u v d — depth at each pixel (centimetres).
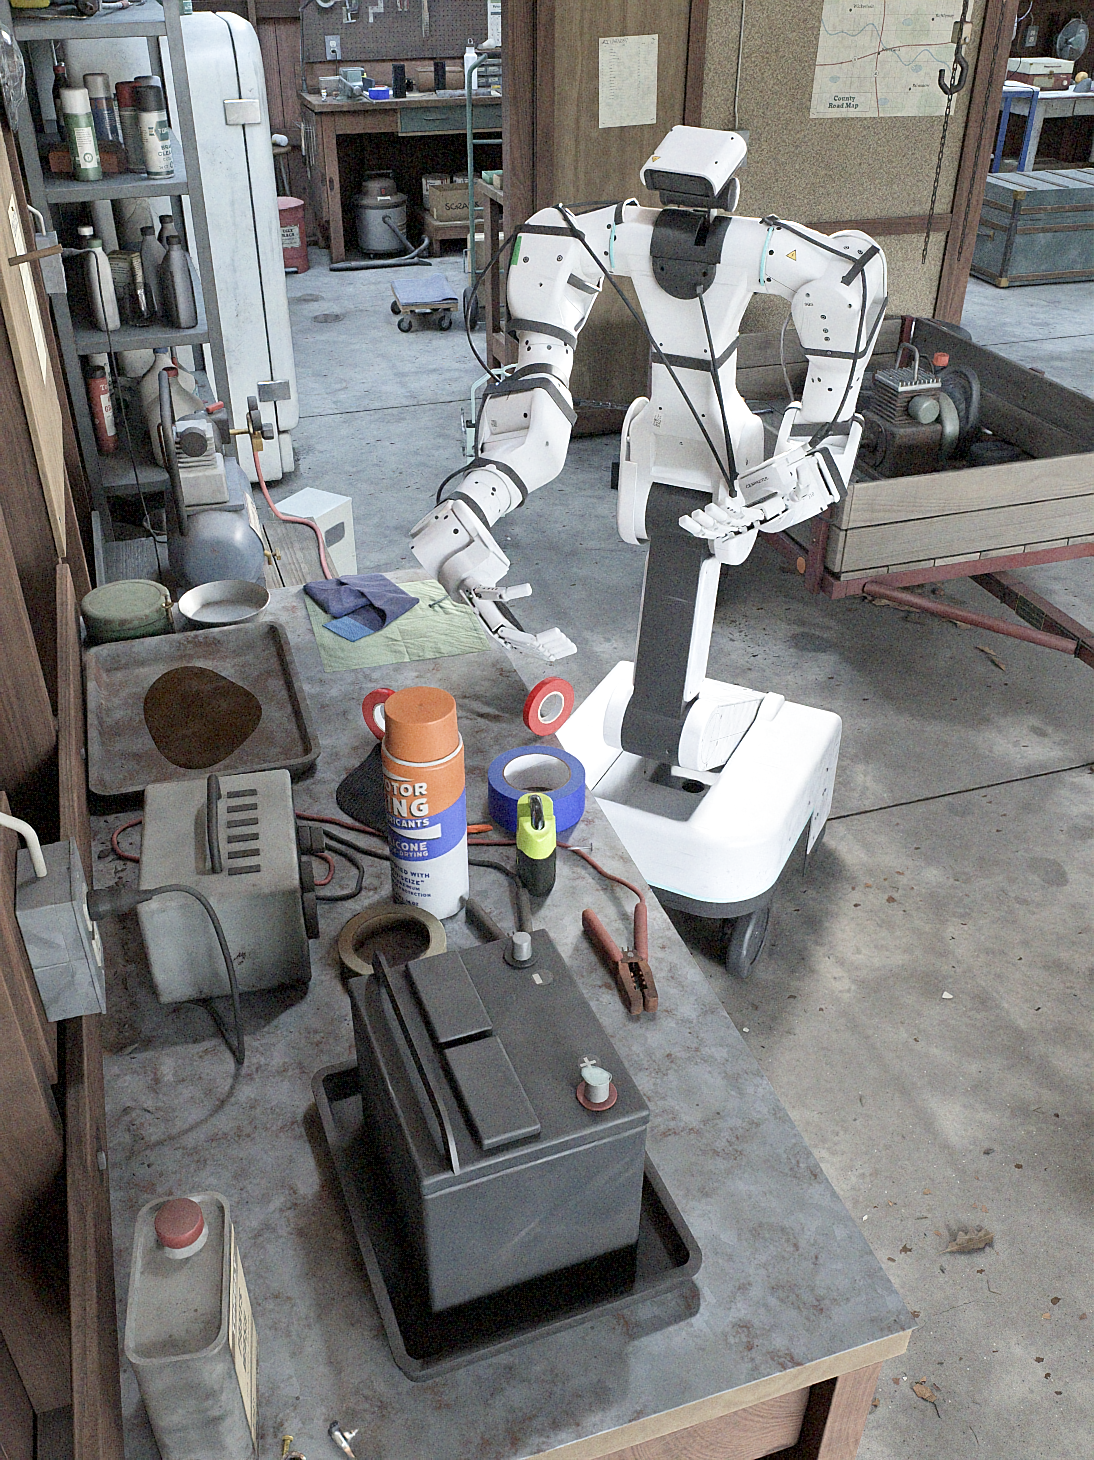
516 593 156.2
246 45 384.9
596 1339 94.5
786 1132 110.4
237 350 429.7
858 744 321.4
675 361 197.7
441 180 766.0
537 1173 89.8
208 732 162.5
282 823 125.3
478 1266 93.2
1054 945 259.6
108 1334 89.8
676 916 267.2
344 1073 112.7
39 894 97.4
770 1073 231.4
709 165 176.5
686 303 191.5
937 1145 217.9
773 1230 102.2
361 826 145.9
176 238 312.7
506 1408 90.1
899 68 462.8
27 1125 94.3
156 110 296.9
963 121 481.7
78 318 332.6
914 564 323.4
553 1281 98.0
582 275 197.4
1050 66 818.7
